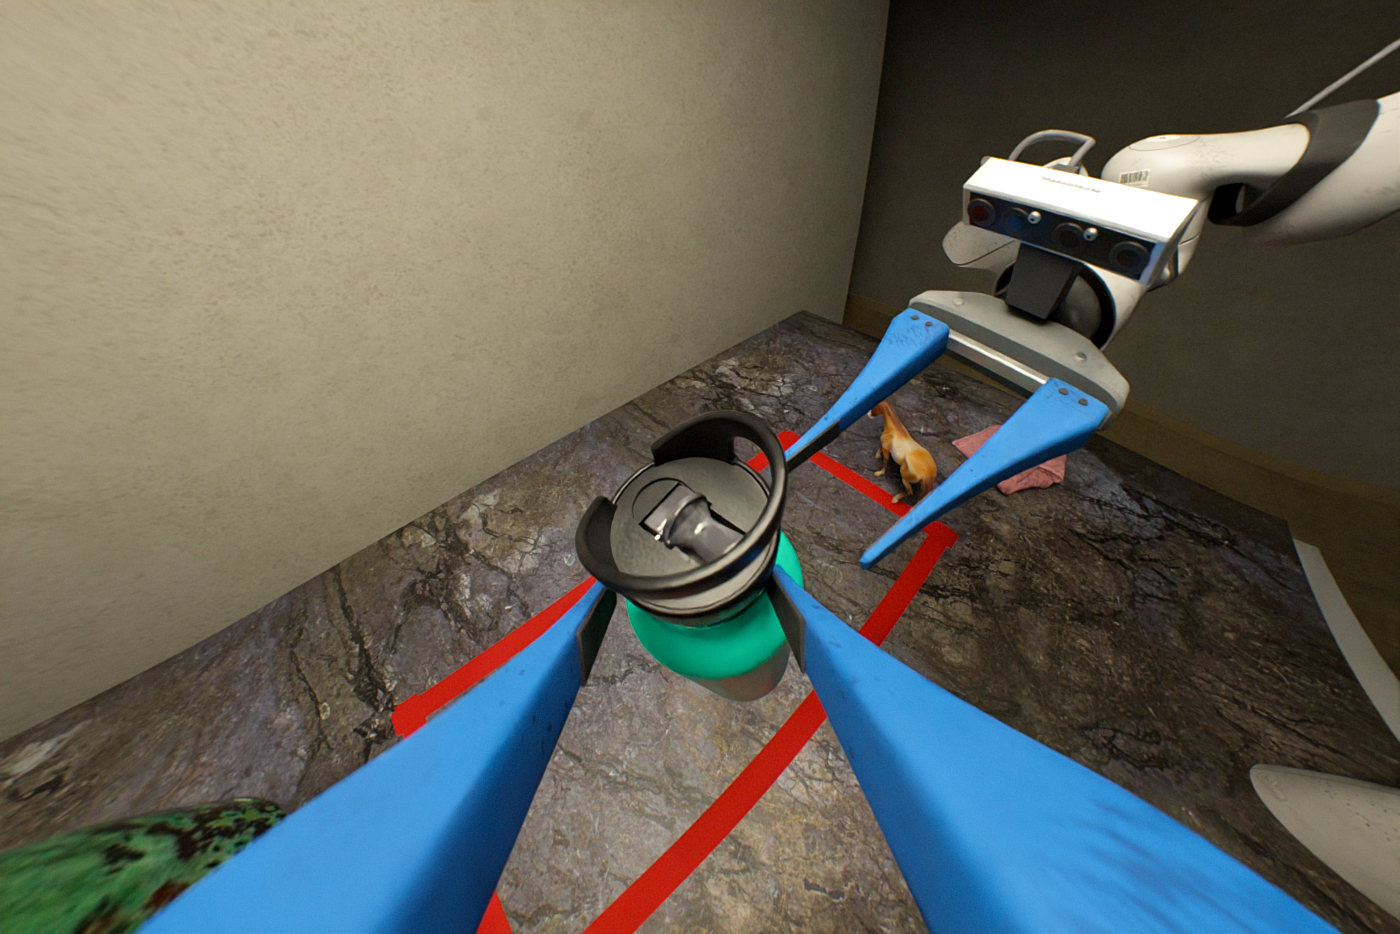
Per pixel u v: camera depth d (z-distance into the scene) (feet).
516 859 1.164
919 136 6.787
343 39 1.326
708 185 3.036
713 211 3.200
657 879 1.128
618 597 1.971
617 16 1.984
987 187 0.525
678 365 3.812
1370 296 3.815
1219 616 1.574
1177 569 1.792
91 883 0.631
